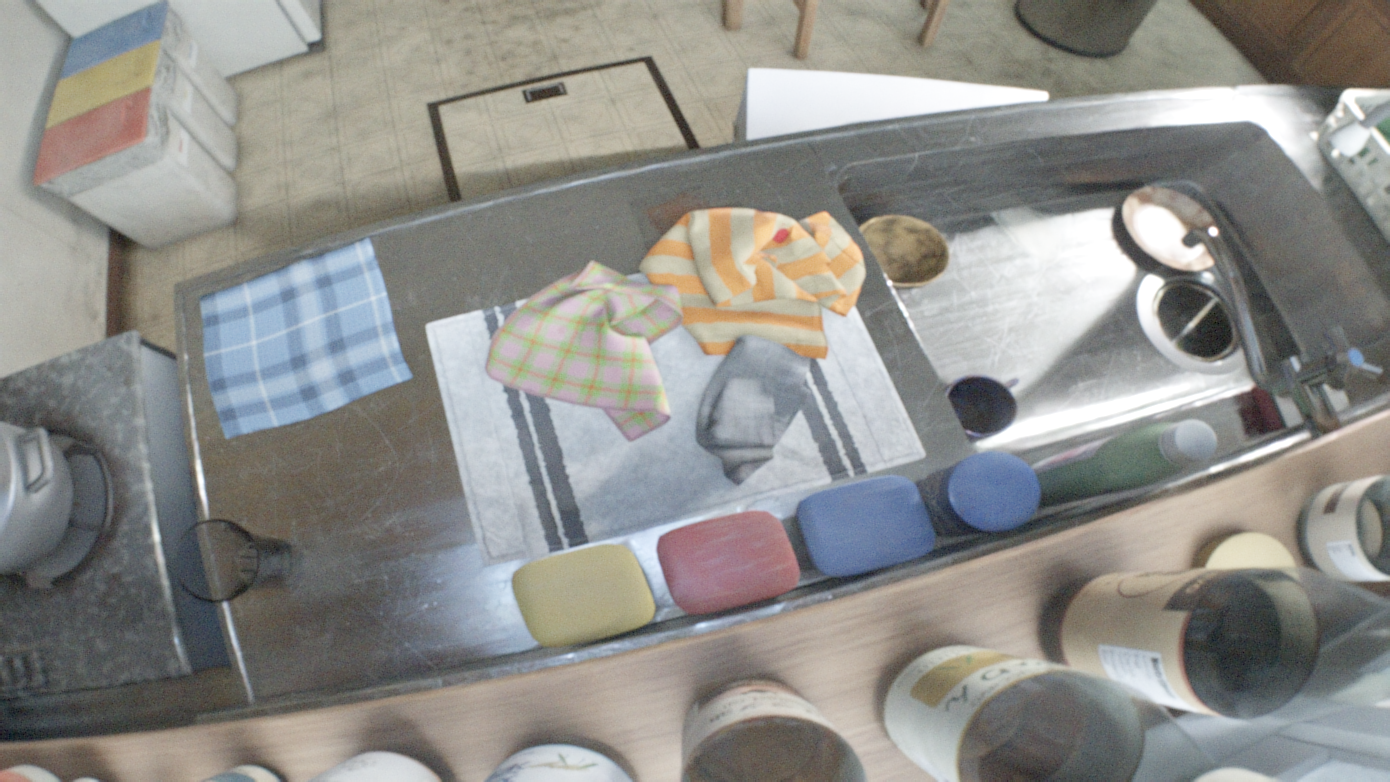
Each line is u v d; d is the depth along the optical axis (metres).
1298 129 0.730
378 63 1.779
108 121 1.229
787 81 0.983
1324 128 0.714
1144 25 1.802
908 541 0.512
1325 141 0.705
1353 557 0.290
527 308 0.659
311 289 0.679
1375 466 0.345
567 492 0.613
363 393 0.645
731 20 1.729
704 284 0.638
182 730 0.323
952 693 0.237
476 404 0.638
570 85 1.721
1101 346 0.820
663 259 0.652
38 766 0.311
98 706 0.720
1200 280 0.845
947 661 0.273
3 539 0.488
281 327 0.668
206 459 0.631
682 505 0.607
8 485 0.490
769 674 0.327
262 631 0.583
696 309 0.641
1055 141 0.732
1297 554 0.332
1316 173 0.709
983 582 0.337
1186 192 0.888
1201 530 0.340
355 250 0.690
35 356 1.222
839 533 0.515
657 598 0.587
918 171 0.748
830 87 0.982
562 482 0.616
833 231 0.660
